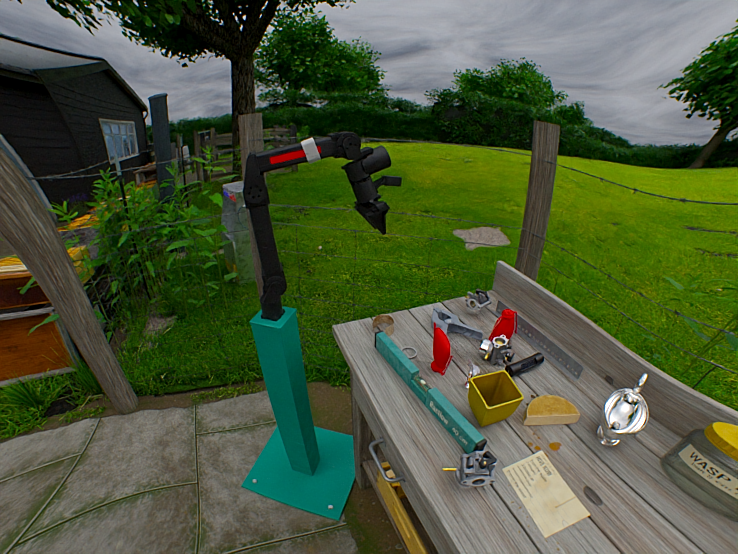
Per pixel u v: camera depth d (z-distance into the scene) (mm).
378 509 1141
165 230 1820
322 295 2658
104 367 1302
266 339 930
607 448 518
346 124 14860
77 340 1190
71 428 1332
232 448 1379
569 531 397
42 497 1078
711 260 3359
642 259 3402
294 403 1037
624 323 2189
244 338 2122
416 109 21151
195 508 1061
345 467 1323
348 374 1839
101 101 5804
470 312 986
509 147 18030
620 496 437
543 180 1087
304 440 1149
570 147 19770
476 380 635
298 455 1208
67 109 4685
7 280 1562
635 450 507
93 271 2106
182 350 1979
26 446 1259
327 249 3479
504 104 17398
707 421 491
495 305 1038
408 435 613
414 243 3647
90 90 5440
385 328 890
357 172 809
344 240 3713
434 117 16156
